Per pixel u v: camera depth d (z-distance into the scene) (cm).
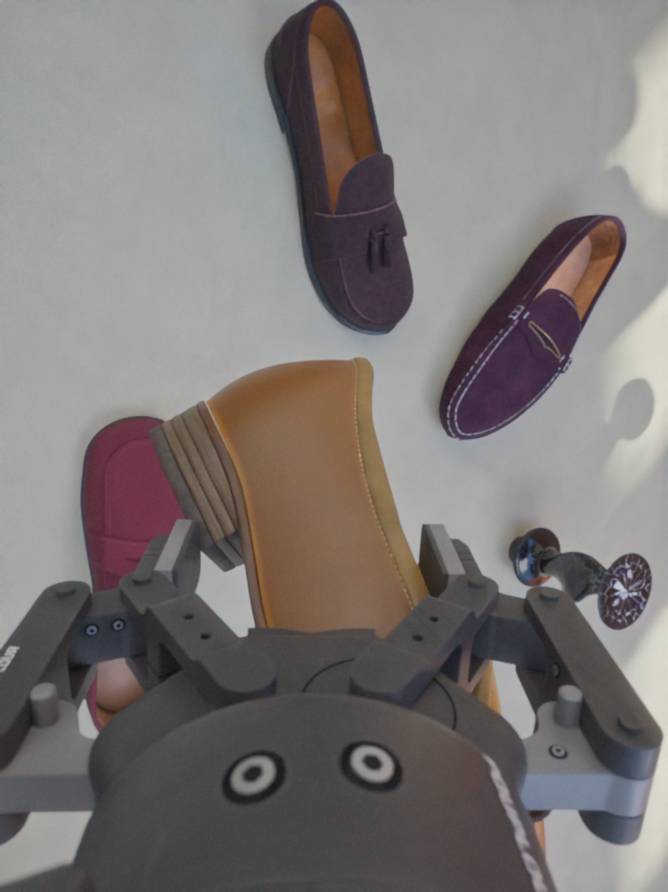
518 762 12.2
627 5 72.7
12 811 12.3
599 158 74.0
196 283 55.7
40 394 51.4
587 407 78.6
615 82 73.5
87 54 49.6
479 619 16.4
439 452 69.6
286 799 7.7
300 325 60.5
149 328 54.4
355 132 57.2
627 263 78.3
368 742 8.7
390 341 65.0
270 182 57.3
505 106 67.3
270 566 20.9
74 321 51.8
